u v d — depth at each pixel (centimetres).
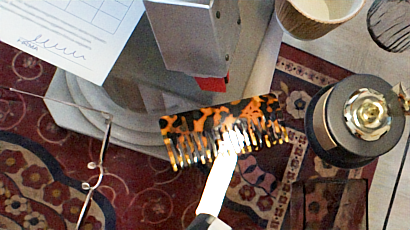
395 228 148.3
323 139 58.5
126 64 57.0
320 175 140.1
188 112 57.0
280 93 137.7
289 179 136.6
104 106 109.3
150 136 116.2
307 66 141.4
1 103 112.7
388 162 149.3
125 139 115.0
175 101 108.0
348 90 56.6
